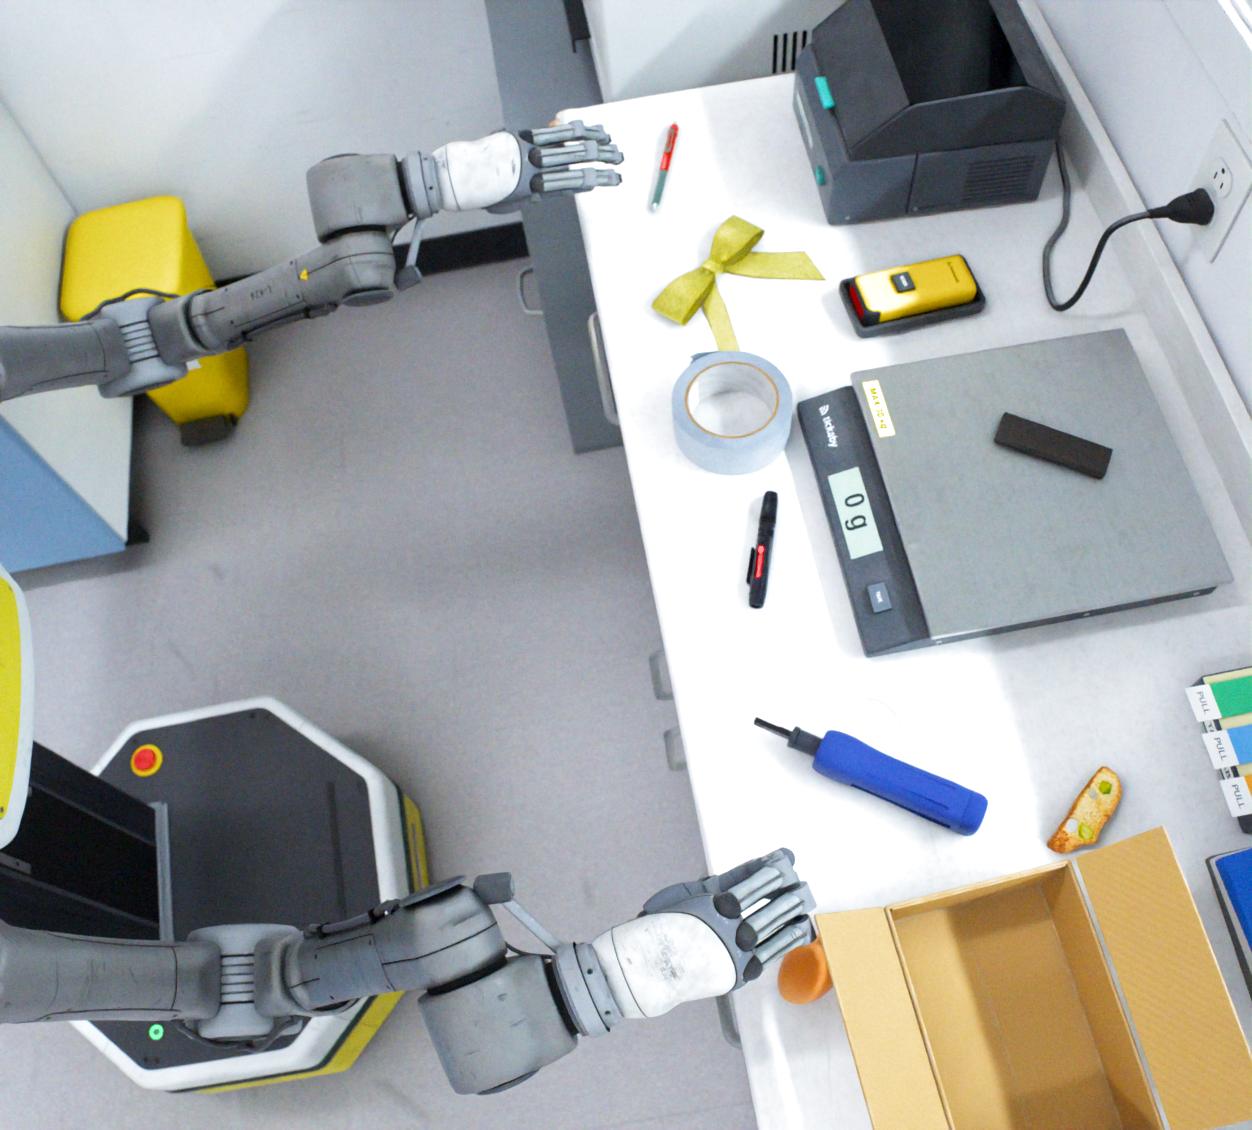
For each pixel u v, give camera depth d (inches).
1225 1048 28.24
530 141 42.25
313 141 77.91
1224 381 39.57
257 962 37.49
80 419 74.80
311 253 43.83
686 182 48.49
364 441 85.67
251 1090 66.66
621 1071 65.66
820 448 41.34
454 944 29.82
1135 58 42.15
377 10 69.37
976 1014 33.50
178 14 66.94
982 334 43.99
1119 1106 31.74
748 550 40.84
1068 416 40.02
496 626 78.36
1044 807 36.13
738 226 46.21
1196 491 38.40
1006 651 38.46
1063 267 45.09
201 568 82.19
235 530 83.31
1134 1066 30.00
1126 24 42.18
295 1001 36.28
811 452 41.45
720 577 40.48
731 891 29.59
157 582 82.00
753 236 45.96
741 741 37.90
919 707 37.89
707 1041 66.00
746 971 29.21
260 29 69.05
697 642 39.51
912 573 38.03
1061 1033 33.04
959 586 37.61
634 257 46.93
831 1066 33.40
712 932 29.12
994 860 35.57
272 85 73.06
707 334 44.98
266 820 63.31
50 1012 31.99
